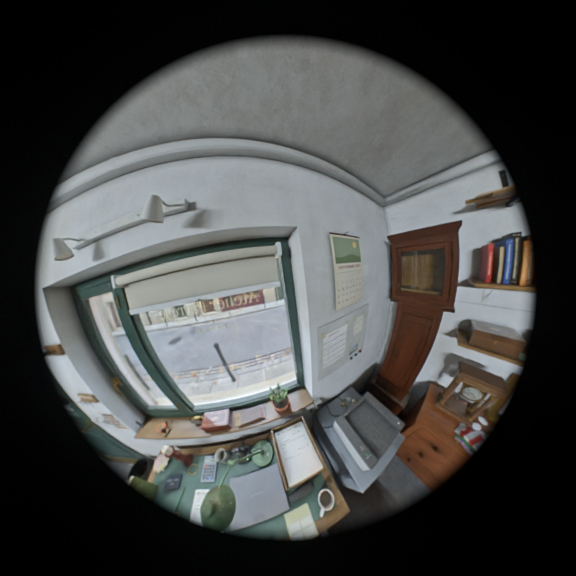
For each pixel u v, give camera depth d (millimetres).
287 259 520
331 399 653
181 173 198
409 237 429
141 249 196
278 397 471
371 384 781
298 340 596
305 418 600
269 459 251
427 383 385
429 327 376
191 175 216
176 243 271
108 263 143
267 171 315
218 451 239
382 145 203
